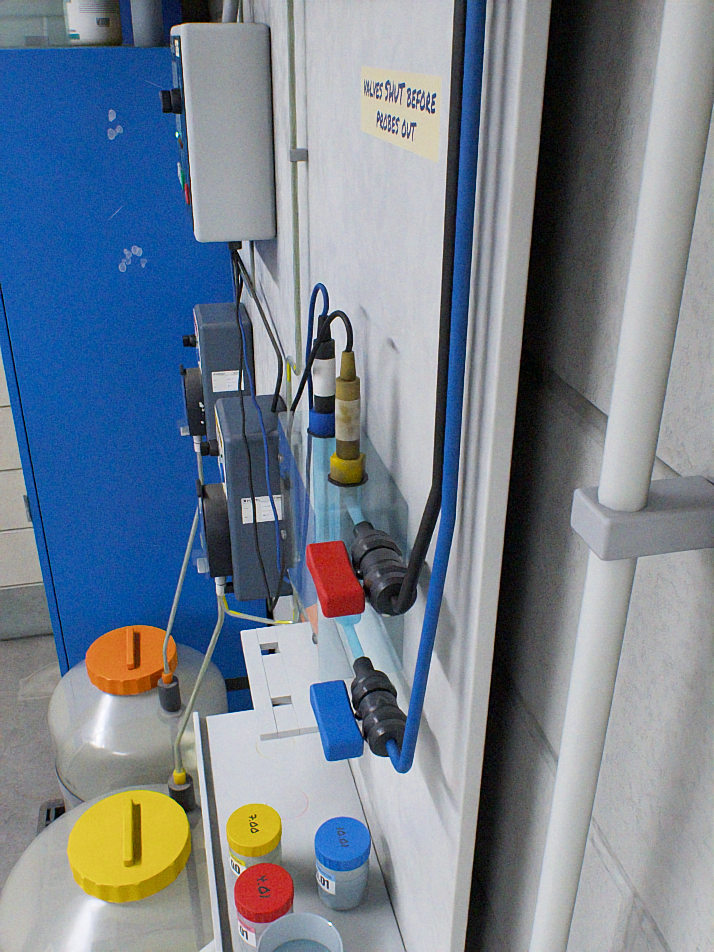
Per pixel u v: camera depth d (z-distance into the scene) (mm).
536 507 473
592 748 339
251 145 975
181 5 2157
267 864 700
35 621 2827
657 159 245
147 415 1726
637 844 395
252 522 1053
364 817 824
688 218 251
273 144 986
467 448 439
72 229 1543
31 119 1452
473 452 430
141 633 1687
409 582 469
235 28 920
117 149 1503
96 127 1480
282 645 855
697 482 311
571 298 408
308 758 891
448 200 384
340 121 645
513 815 554
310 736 919
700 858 344
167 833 1214
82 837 1206
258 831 729
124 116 1482
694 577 331
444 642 512
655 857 380
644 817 387
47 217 1525
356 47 577
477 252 398
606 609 310
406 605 475
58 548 1809
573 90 386
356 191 618
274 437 1012
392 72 501
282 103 900
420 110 458
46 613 2823
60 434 1703
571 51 384
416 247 490
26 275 1560
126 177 1526
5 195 1494
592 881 446
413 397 526
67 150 1486
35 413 1674
